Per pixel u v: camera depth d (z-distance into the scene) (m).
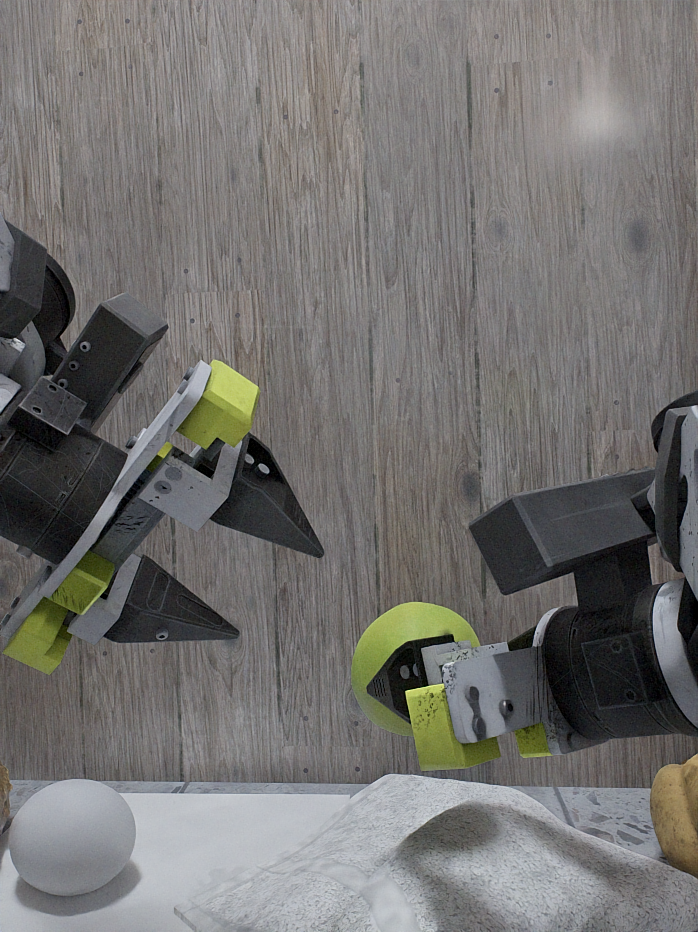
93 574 0.303
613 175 0.567
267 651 0.601
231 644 0.604
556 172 0.572
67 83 0.609
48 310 0.335
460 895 0.343
